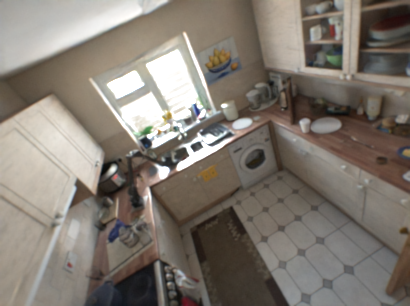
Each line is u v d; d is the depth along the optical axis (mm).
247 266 2039
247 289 1881
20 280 809
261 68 2655
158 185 2273
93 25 1291
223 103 2633
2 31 666
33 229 981
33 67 1867
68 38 1323
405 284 1513
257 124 2379
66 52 1899
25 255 881
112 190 2337
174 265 1763
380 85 1293
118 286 1416
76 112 2158
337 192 1917
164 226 2061
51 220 1103
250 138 2423
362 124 1741
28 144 1249
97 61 2014
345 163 1600
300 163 2294
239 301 1831
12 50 959
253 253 2117
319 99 2172
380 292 1541
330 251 1876
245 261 2084
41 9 640
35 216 1022
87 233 1796
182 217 2639
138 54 2107
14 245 860
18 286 790
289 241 2082
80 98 2111
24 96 1943
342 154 1570
